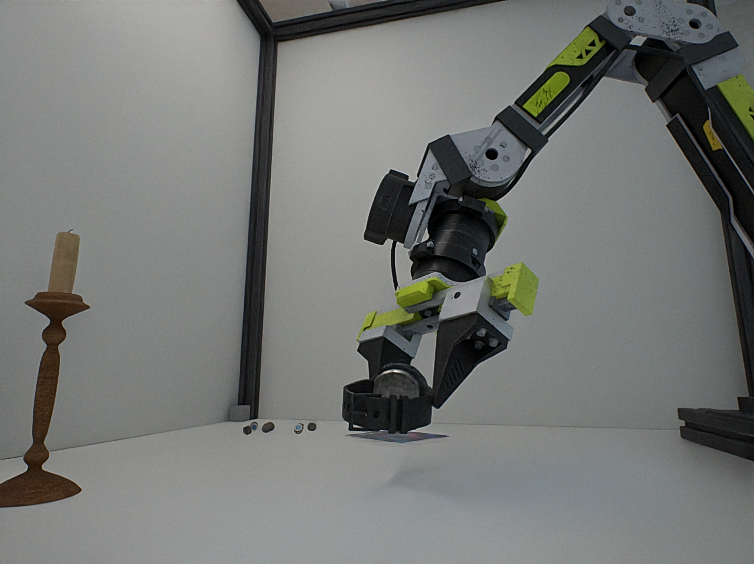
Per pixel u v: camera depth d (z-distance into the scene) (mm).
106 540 232
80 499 308
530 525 256
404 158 925
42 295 330
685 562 206
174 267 717
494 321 323
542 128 487
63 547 222
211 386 796
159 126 698
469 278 386
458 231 404
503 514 277
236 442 573
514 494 324
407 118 941
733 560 208
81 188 557
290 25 1032
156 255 679
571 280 802
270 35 1031
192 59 787
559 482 360
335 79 1002
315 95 1006
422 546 224
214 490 333
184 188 749
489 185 419
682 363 736
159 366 674
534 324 802
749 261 719
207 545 225
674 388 732
